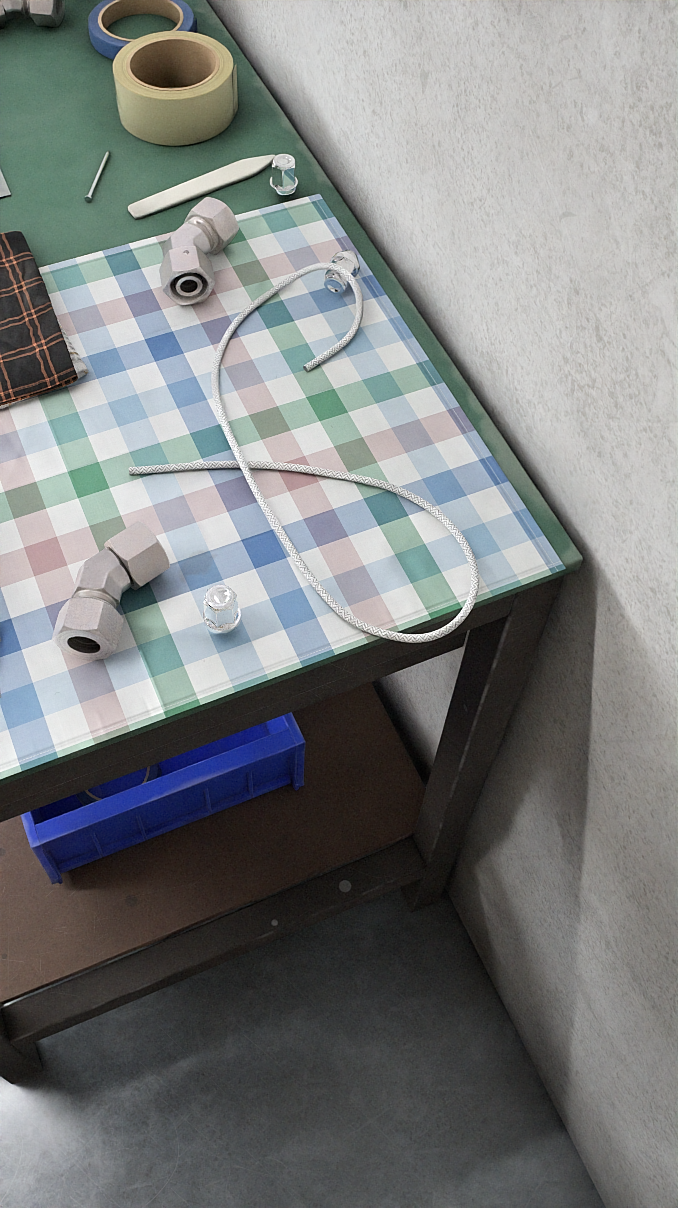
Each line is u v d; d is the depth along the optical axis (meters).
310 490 0.776
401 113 0.807
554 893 1.065
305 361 0.840
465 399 0.827
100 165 0.951
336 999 1.368
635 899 0.891
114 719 0.679
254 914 1.232
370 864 1.267
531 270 0.711
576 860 0.983
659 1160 1.037
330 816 1.283
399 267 0.907
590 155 0.608
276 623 0.719
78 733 0.673
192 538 0.751
